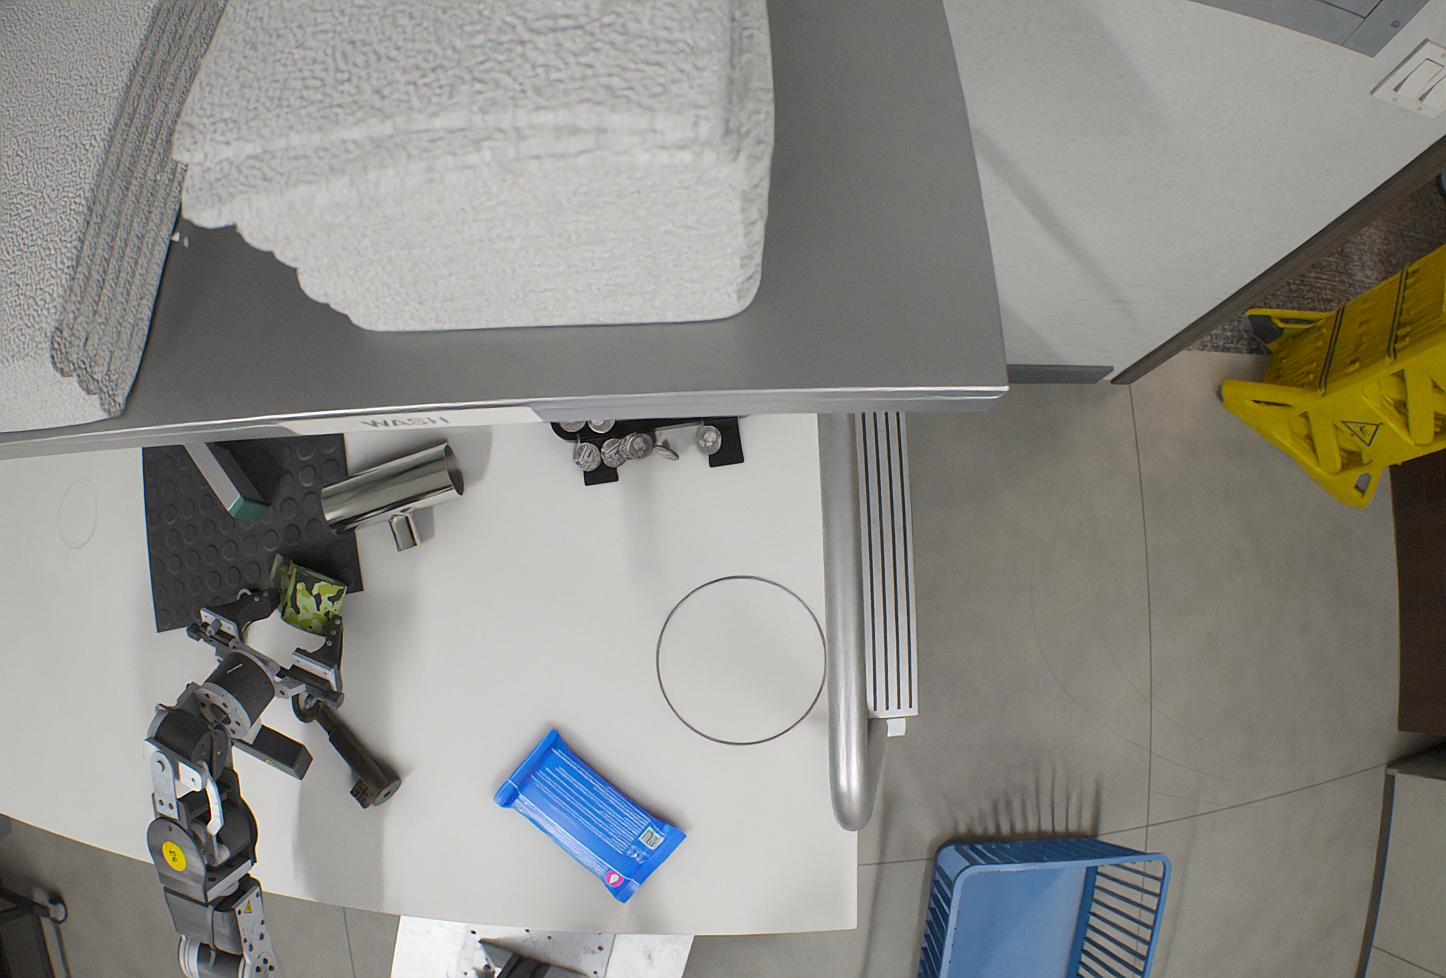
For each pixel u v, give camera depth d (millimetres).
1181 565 1622
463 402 289
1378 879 1477
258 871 682
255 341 295
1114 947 1490
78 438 293
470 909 680
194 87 176
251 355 294
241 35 177
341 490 690
